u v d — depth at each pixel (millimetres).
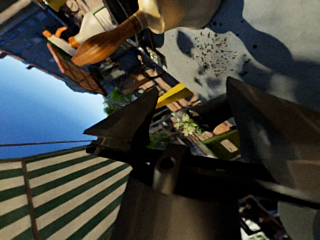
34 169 1266
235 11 95
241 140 74
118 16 260
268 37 91
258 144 52
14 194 1010
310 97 99
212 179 72
